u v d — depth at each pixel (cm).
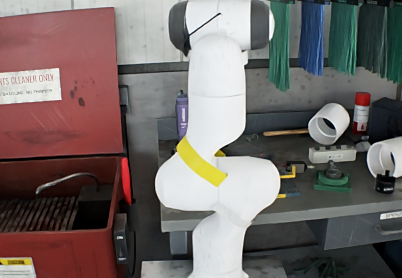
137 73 167.4
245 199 83.5
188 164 82.2
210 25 81.2
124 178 134.8
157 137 177.0
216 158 87.0
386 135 160.4
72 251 116.4
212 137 79.8
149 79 168.3
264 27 80.7
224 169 84.1
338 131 156.6
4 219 150.8
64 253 116.4
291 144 165.3
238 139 172.1
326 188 128.1
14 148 162.4
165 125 171.8
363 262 182.2
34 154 163.7
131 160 179.5
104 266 118.9
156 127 175.4
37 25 151.7
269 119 174.6
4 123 159.6
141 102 171.3
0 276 117.8
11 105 158.2
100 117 162.3
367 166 143.3
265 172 83.9
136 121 173.8
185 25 82.0
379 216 123.3
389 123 155.1
